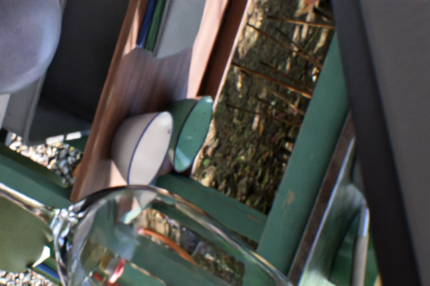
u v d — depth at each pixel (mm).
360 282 1506
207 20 1846
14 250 1961
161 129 1727
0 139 2248
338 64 1418
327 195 1424
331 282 1678
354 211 1637
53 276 2218
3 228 1941
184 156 1881
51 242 1957
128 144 1628
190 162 1880
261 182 5070
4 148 2054
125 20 1574
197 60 1879
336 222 1527
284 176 1471
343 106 1420
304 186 1458
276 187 5399
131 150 1618
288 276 1463
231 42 1923
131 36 1581
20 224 1944
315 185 1449
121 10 1961
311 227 1439
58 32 547
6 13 520
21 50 521
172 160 1800
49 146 2922
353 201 1591
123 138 1643
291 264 1478
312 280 1536
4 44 517
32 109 1724
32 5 529
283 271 1485
